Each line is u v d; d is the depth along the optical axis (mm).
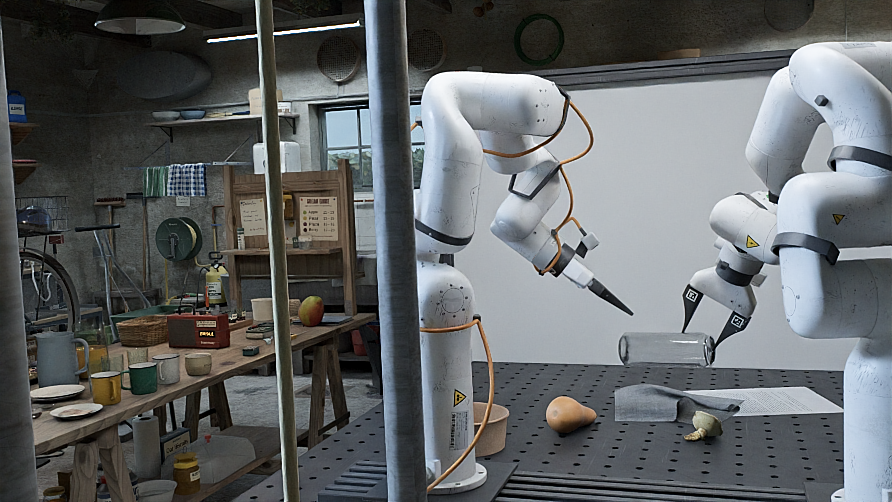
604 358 2201
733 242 1431
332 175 3959
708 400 1759
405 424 584
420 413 590
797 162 1297
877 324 1022
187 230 6995
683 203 2108
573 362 2227
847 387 1070
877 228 1032
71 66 7265
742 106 2048
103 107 7385
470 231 1227
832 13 5480
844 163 1067
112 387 2454
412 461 586
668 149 2109
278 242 421
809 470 1370
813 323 1026
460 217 1210
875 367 1034
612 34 5938
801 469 1376
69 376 2684
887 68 1104
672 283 2132
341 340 6356
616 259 2170
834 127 1084
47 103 7010
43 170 6959
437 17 6340
